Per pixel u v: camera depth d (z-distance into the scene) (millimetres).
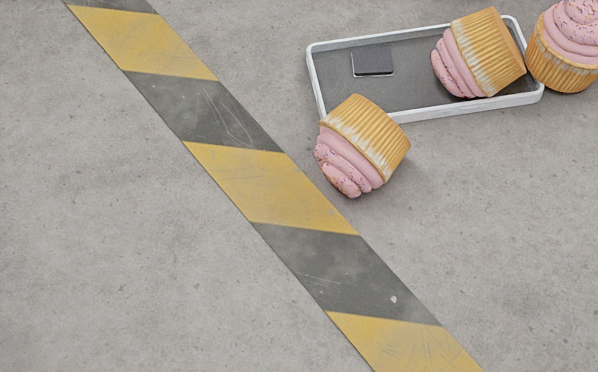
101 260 648
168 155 697
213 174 685
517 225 659
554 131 704
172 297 632
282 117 715
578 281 635
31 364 607
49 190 681
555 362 603
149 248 653
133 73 739
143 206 672
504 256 646
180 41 757
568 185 677
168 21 771
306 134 706
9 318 625
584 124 707
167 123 711
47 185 683
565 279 636
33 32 766
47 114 719
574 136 701
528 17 768
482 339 612
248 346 612
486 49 676
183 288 635
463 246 651
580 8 687
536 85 726
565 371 600
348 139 630
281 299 630
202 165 690
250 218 664
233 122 711
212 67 743
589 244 650
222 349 611
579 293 630
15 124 714
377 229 659
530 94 710
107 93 730
